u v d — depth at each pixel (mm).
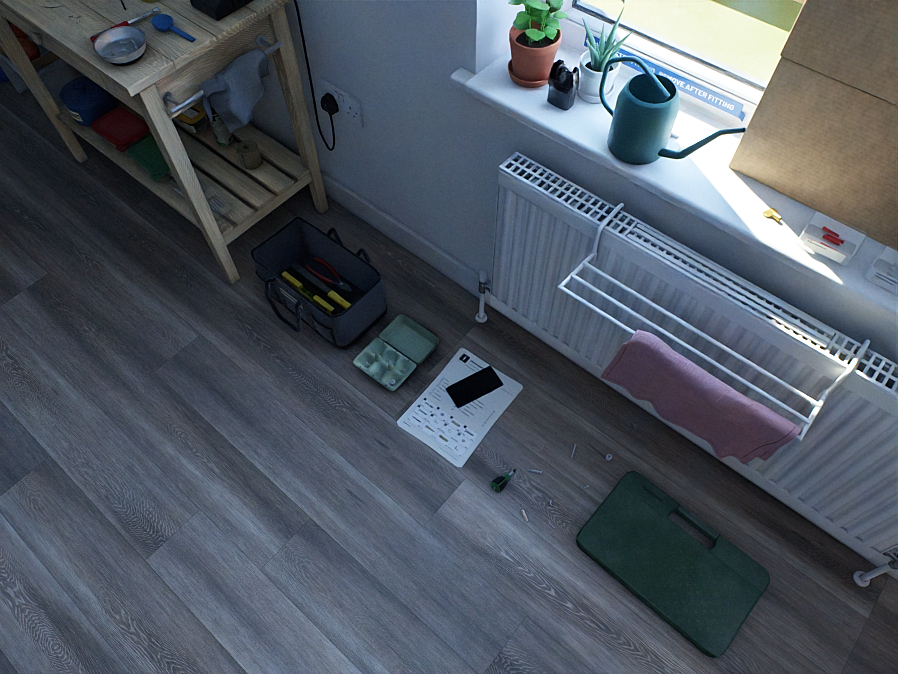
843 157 1102
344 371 1890
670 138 1295
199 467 1741
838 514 1427
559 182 1376
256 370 1895
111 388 1869
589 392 1845
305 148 1967
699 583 1551
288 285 1834
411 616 1541
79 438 1789
